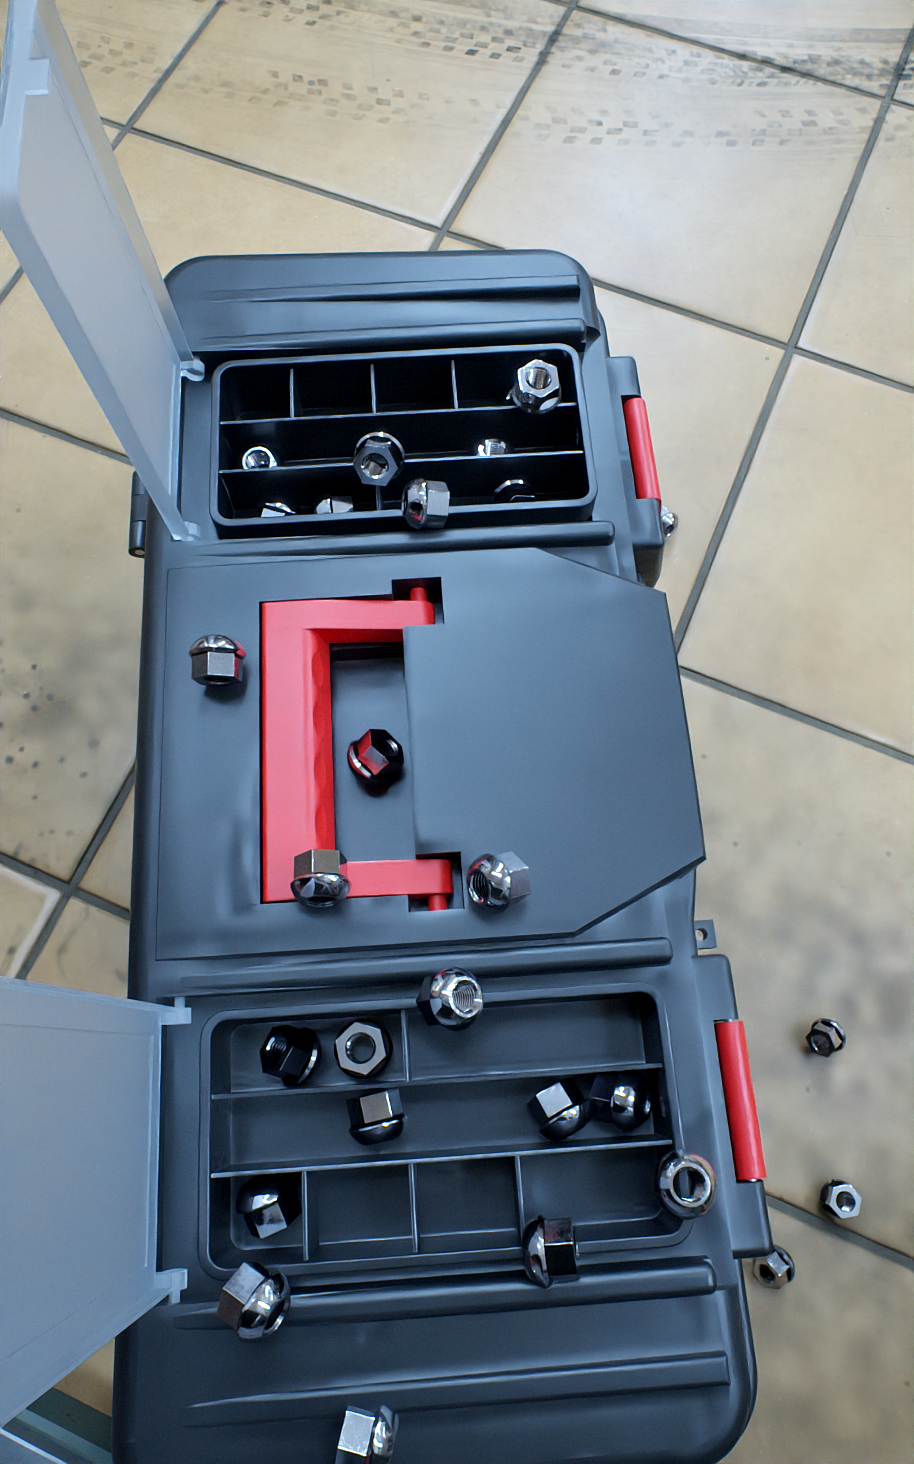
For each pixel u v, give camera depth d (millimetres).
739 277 904
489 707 434
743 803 740
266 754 426
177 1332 356
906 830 734
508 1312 363
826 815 737
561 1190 406
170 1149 391
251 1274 348
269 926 403
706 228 923
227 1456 344
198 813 418
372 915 404
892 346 880
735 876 722
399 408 532
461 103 974
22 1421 414
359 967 399
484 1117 415
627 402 521
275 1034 410
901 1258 642
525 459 485
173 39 1002
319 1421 349
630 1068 389
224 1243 388
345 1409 349
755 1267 625
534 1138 413
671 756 428
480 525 480
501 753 428
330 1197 405
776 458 840
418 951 405
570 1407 354
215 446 479
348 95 977
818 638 785
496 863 386
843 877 722
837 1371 619
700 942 459
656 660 442
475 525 480
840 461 840
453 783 423
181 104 972
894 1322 628
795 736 757
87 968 697
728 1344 363
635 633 447
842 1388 616
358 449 467
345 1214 403
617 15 1018
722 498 826
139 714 437
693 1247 381
